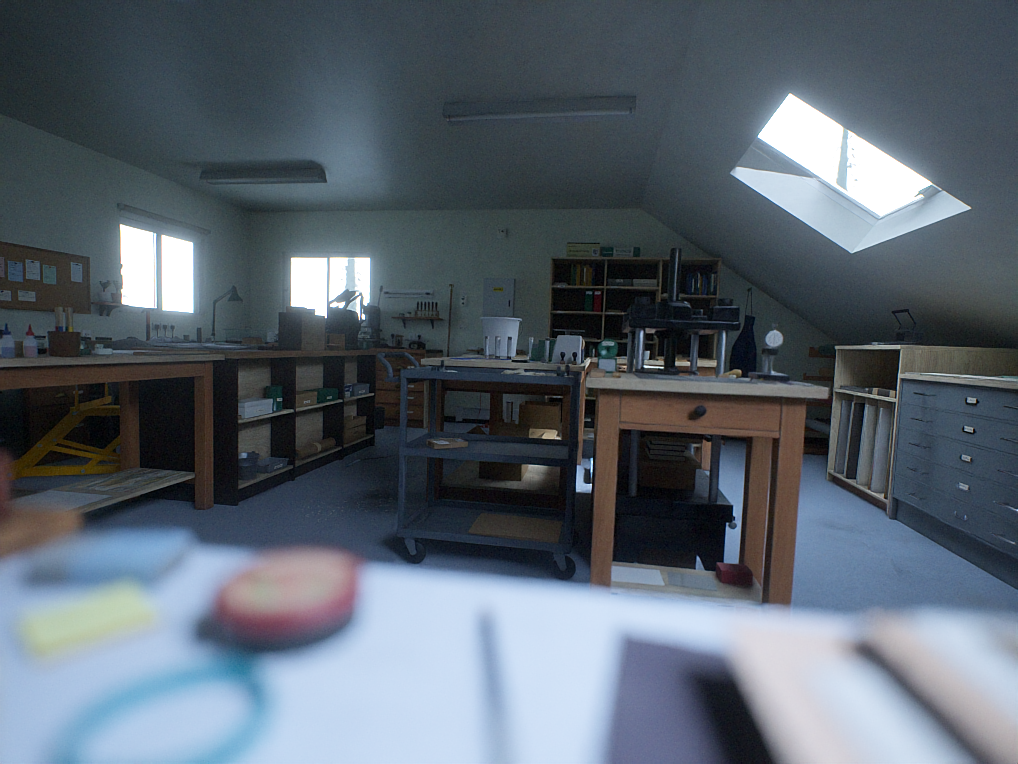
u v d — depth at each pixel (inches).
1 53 121.53
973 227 102.55
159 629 10.60
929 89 80.53
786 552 61.73
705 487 88.18
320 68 123.26
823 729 6.86
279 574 11.09
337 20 104.44
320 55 117.59
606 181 199.42
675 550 80.73
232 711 8.36
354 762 7.44
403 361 233.46
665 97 131.52
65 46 117.56
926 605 82.88
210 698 8.64
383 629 10.89
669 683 9.36
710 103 122.95
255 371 134.54
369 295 262.00
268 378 140.00
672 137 151.54
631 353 102.93
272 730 7.99
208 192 234.48
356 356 190.37
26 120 160.28
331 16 103.21
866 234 143.65
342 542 100.21
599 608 12.08
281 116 150.88
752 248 190.29
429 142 166.63
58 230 174.18
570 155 173.65
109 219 191.94
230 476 119.01
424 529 93.55
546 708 8.69
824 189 144.74
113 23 108.13
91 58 122.36
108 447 136.55
